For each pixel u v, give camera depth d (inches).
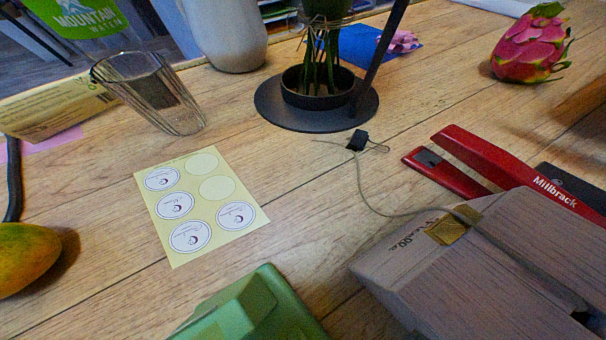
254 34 10.93
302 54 14.37
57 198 8.19
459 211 4.02
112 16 6.96
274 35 53.96
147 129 10.33
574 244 3.62
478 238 3.69
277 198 8.25
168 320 5.96
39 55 73.57
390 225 7.49
